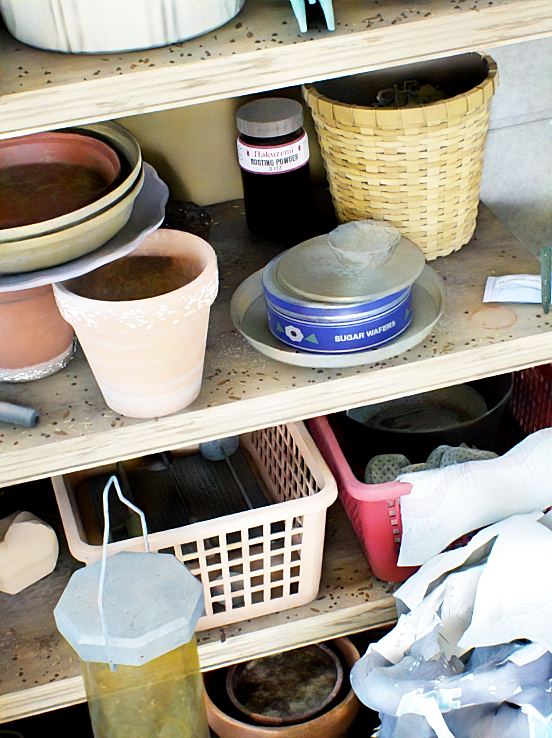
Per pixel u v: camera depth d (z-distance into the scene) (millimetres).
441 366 1468
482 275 1591
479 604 1414
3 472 1392
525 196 1943
